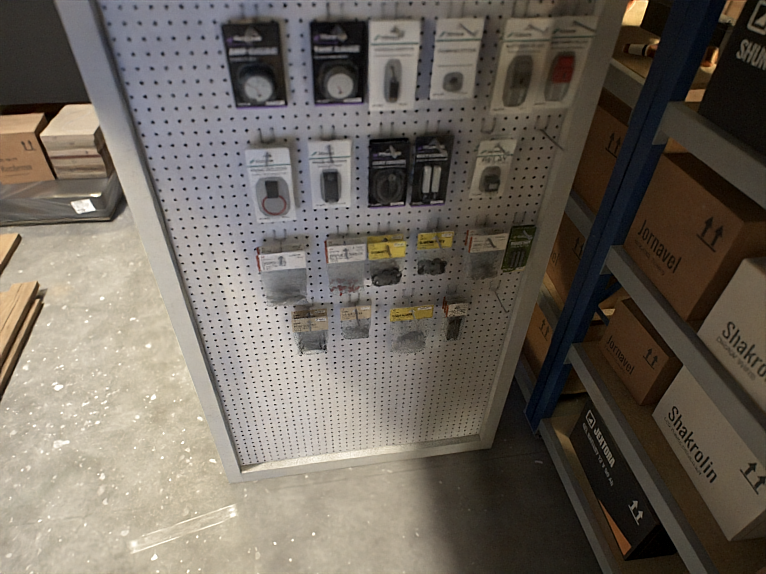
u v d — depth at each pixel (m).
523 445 1.997
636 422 1.442
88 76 0.888
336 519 1.764
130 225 3.050
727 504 1.195
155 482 1.849
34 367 2.230
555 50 0.990
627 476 1.522
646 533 1.447
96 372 2.218
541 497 1.840
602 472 1.664
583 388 2.064
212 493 1.823
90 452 1.932
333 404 1.683
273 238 1.210
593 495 1.725
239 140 1.038
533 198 1.254
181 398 2.126
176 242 1.174
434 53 0.953
